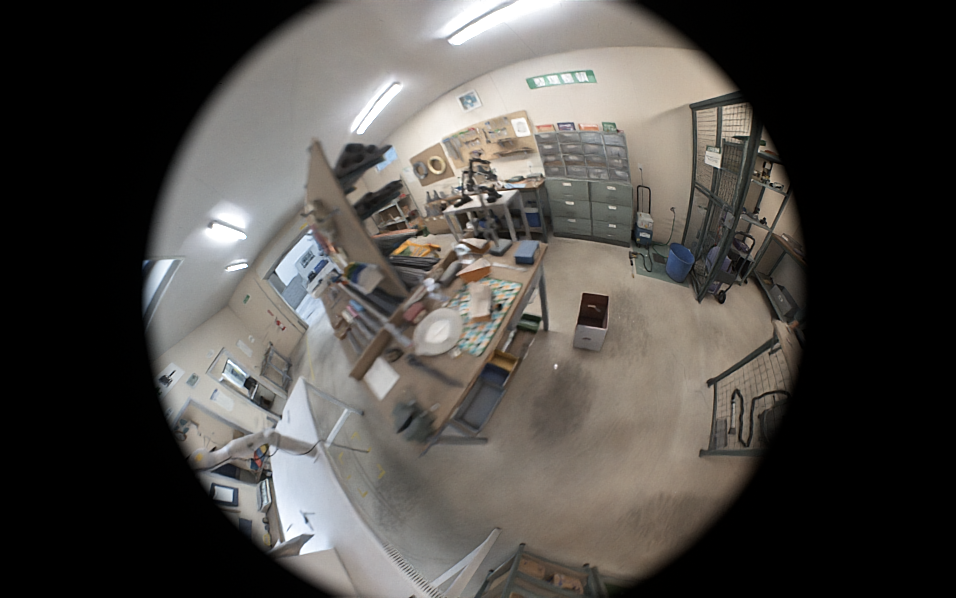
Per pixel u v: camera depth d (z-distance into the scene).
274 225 1.922
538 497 0.582
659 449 0.384
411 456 1.063
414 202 4.016
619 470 0.472
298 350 3.140
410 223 4.168
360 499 0.627
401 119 2.003
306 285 5.009
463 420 1.083
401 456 1.069
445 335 0.806
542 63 0.656
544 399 1.163
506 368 1.277
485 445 1.039
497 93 1.322
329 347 2.600
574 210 2.000
